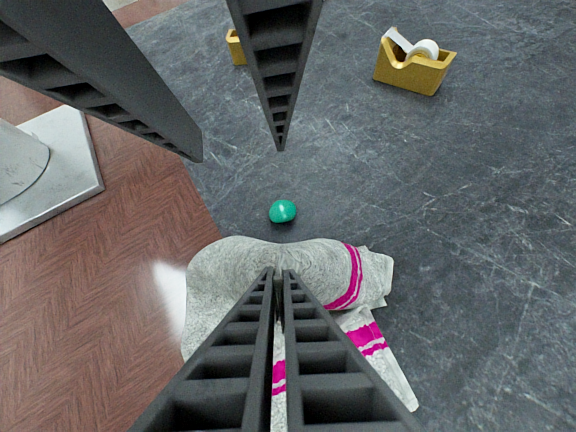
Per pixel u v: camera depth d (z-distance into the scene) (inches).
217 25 22.60
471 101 14.07
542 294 9.16
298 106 15.91
